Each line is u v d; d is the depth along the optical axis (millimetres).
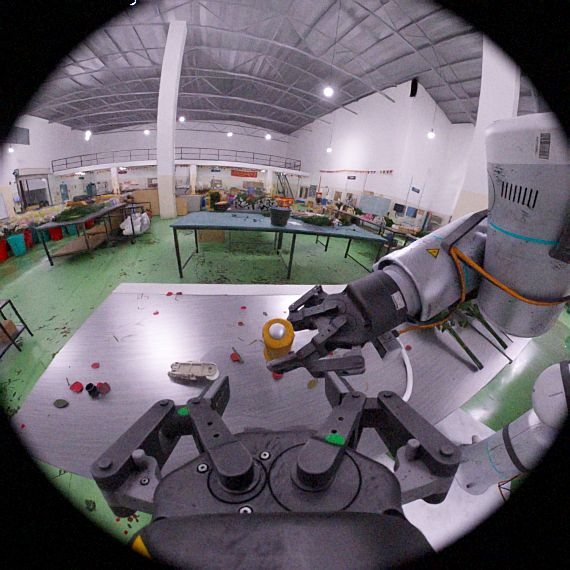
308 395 390
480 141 1823
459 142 6586
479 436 306
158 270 2413
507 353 510
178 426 73
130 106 7606
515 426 172
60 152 7141
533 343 1648
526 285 88
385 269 212
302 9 2819
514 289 100
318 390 404
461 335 628
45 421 155
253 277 2610
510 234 91
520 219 78
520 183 67
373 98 7186
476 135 1847
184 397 334
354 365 150
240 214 2940
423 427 53
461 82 3590
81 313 1339
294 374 441
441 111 5989
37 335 903
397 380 436
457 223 180
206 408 79
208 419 64
